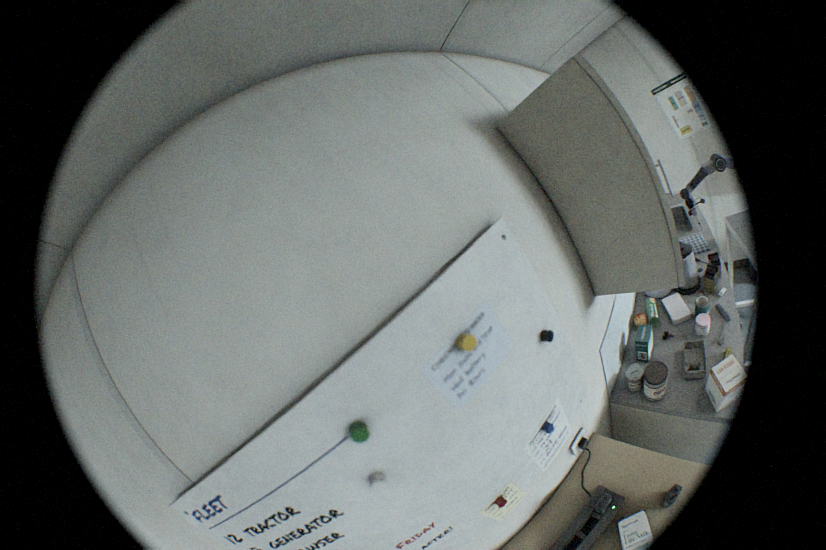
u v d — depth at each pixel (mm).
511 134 407
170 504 119
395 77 353
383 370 260
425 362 277
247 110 248
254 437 218
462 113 396
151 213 188
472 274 313
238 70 193
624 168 236
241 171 245
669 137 463
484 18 292
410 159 333
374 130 319
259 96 255
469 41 407
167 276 199
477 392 299
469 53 480
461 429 285
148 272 185
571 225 445
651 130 573
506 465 310
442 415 278
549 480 397
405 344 272
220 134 232
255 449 195
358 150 306
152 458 136
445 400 281
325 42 247
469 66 464
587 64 146
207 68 142
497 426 307
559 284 428
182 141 205
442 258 330
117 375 139
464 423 288
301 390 250
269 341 244
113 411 118
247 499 171
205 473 174
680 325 384
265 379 236
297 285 263
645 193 222
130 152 136
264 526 166
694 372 221
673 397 271
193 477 162
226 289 231
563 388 376
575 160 325
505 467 309
